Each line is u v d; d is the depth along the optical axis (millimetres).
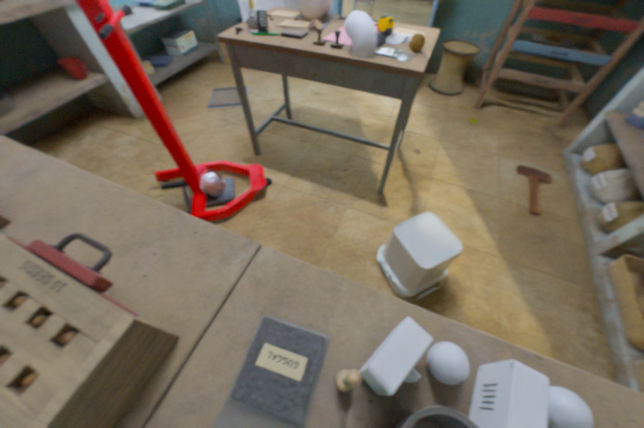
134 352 240
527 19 1645
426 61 1005
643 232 1075
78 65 1658
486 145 1886
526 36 2086
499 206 1525
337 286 343
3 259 267
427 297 1182
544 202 1546
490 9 2053
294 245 1348
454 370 248
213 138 1906
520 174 1698
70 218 407
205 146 1848
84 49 1646
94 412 216
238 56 1251
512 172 1709
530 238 1384
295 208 1500
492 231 1411
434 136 1943
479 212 1493
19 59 1655
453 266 1280
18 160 495
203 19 2867
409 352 232
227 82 2458
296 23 1272
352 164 1737
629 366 950
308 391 263
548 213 1493
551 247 1349
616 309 1086
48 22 1582
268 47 1119
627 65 1875
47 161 494
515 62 2251
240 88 1387
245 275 351
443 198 1558
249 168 1571
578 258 1309
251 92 2337
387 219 1457
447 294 1191
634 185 1330
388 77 1046
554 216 1480
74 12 1481
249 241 384
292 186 1607
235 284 346
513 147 1877
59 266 264
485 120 2092
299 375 272
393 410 260
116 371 226
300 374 272
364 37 962
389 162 1368
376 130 1980
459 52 2042
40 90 1624
